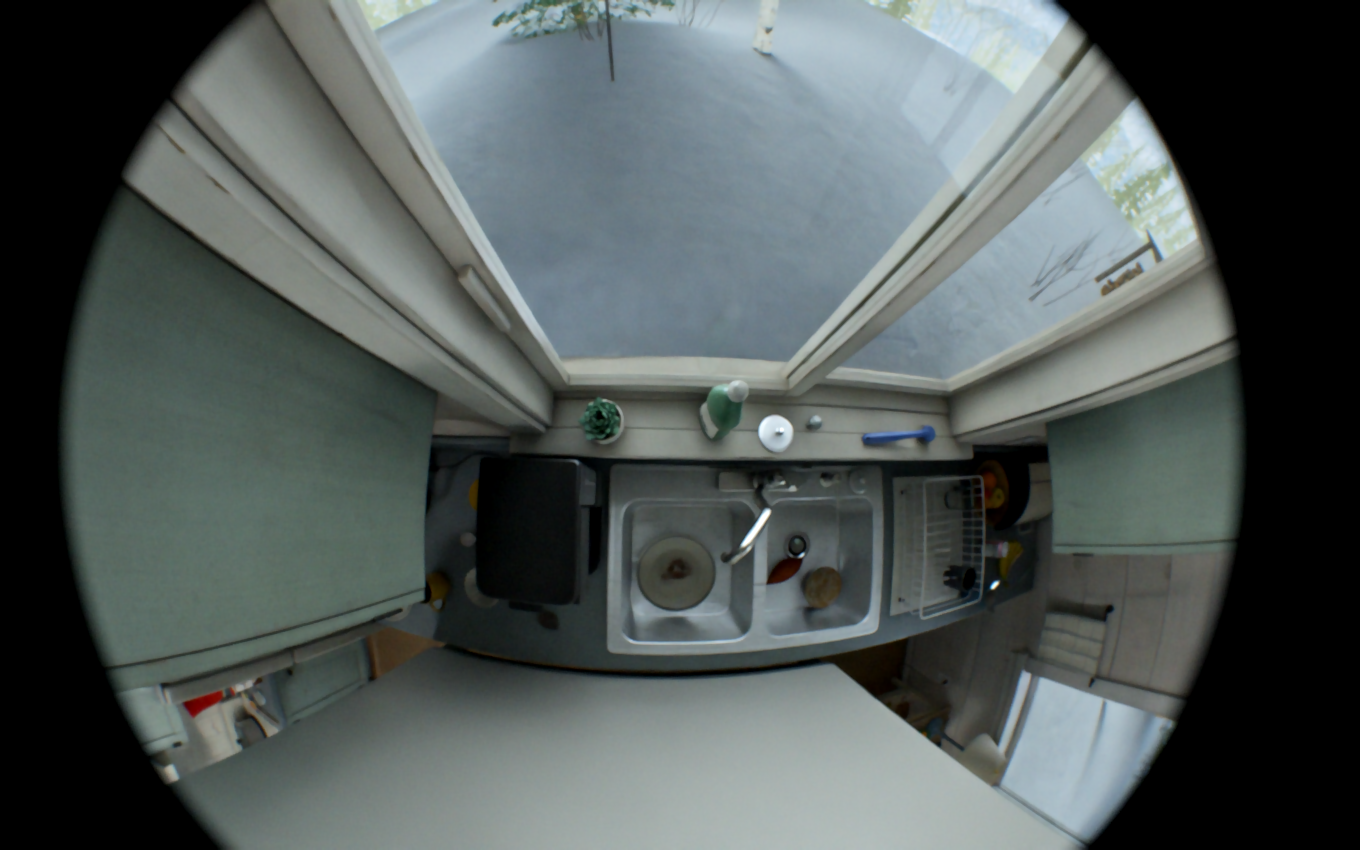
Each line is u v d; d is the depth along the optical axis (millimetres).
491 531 553
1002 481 818
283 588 170
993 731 699
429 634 802
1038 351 375
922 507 870
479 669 743
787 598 1014
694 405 699
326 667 1130
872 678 1558
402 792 250
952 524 856
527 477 571
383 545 326
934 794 221
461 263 279
